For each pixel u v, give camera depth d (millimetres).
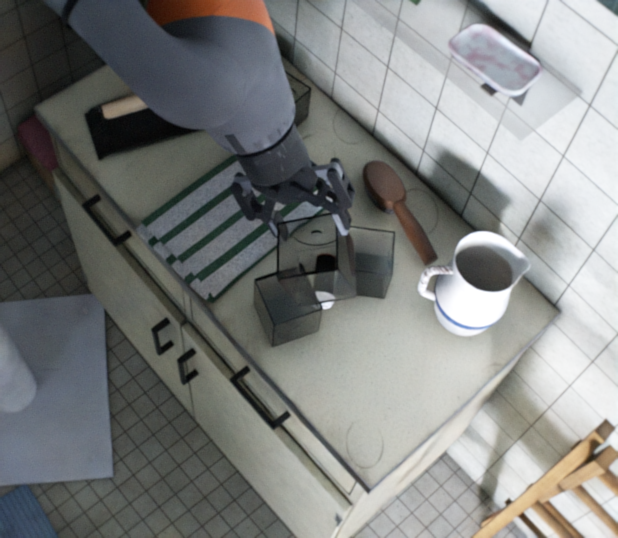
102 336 2054
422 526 1886
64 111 1411
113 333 2074
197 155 1381
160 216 1290
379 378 1206
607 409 1331
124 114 1356
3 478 1850
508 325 1264
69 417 1942
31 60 2068
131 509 1856
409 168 1403
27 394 1913
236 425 1526
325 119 1439
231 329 1228
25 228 2207
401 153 1396
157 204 1327
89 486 1874
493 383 1440
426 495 1924
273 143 881
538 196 1173
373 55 1293
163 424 1966
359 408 1181
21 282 2125
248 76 775
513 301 1285
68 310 2082
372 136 1428
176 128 1402
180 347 1515
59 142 1400
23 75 2087
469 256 1231
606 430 893
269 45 793
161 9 765
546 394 1463
